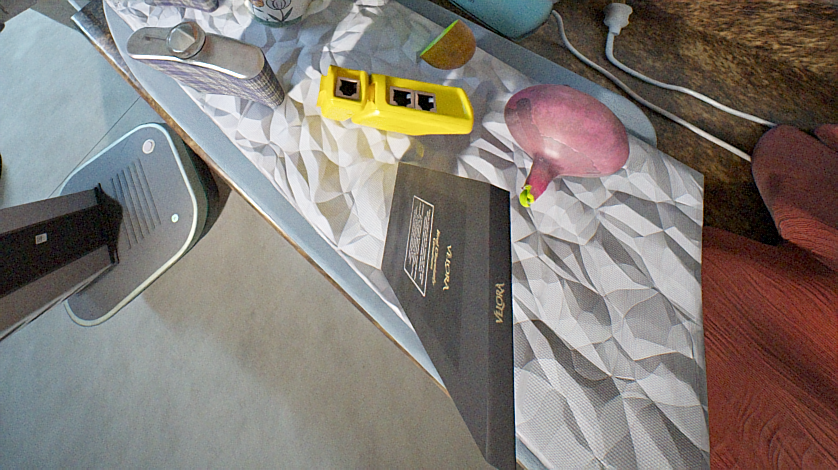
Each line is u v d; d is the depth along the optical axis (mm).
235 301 853
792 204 225
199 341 806
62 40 1469
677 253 175
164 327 828
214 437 701
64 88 1309
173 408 733
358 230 197
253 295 859
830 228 206
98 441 707
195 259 919
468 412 80
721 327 194
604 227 186
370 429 692
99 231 757
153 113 1215
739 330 191
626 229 184
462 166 214
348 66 269
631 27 381
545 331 161
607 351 154
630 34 375
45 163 1122
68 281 603
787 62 336
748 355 183
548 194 200
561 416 142
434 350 105
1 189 1075
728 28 352
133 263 739
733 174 277
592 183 201
